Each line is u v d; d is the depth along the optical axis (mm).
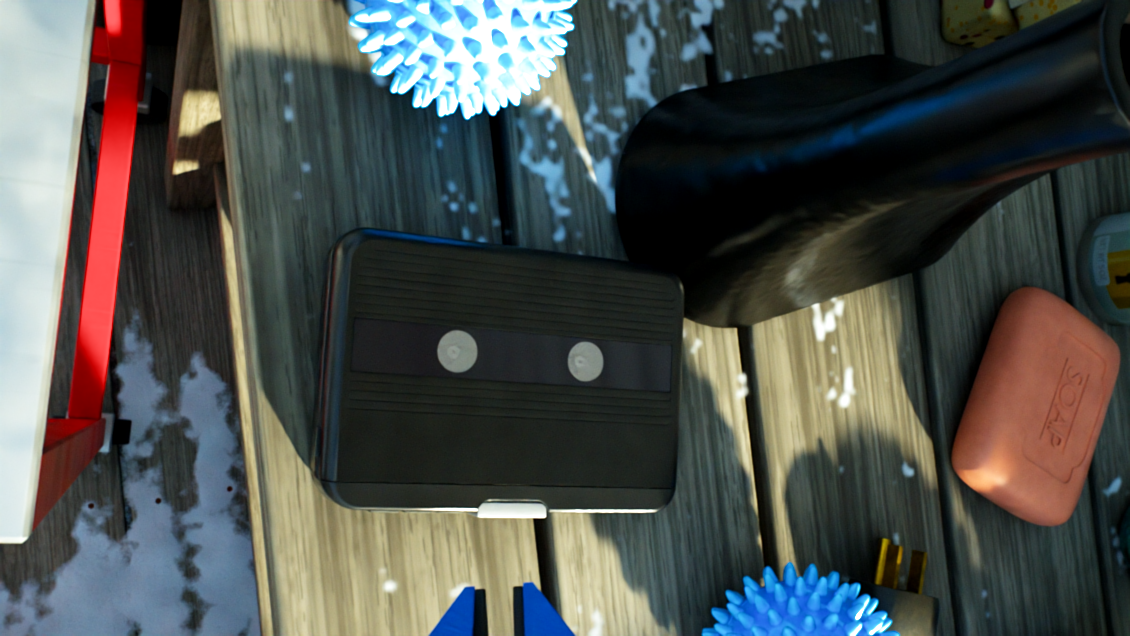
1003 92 209
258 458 298
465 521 314
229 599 1003
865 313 391
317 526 295
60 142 298
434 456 279
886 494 389
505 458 288
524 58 280
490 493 285
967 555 404
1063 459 394
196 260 1015
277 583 289
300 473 294
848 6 399
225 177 826
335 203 304
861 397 387
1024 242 432
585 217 341
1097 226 446
